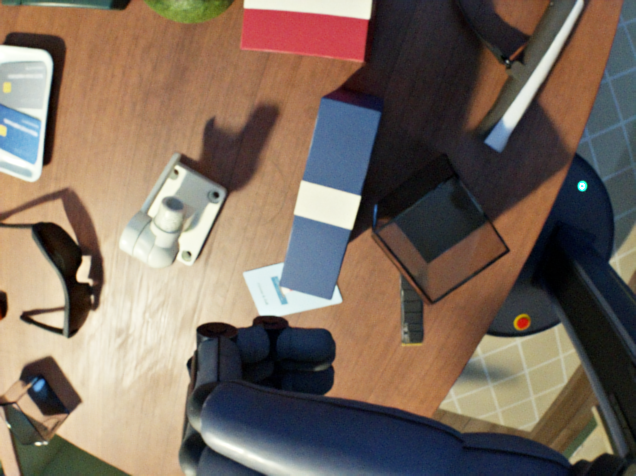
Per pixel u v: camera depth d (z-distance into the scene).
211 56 0.402
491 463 0.081
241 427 0.102
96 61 0.421
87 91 0.434
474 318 0.447
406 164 0.407
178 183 0.441
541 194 0.391
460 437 0.090
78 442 0.649
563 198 1.007
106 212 0.479
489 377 1.512
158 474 0.632
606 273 0.799
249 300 0.484
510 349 1.460
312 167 0.315
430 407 0.494
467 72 0.368
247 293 0.481
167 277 0.493
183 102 0.422
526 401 1.524
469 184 0.402
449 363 0.470
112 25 0.405
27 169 0.471
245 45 0.307
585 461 0.082
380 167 0.412
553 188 0.387
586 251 0.899
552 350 1.433
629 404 0.541
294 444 0.095
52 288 0.535
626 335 0.620
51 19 0.411
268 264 0.465
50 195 0.486
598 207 0.993
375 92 0.390
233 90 0.410
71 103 0.442
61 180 0.476
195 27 0.394
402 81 0.382
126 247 0.387
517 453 0.082
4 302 0.566
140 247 0.385
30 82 0.433
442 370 0.474
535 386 1.495
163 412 0.572
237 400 0.106
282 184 0.434
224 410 0.105
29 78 0.432
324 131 0.305
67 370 0.585
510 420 1.565
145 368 0.548
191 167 0.444
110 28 0.406
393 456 0.087
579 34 0.331
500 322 1.149
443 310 0.450
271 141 0.421
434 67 0.372
